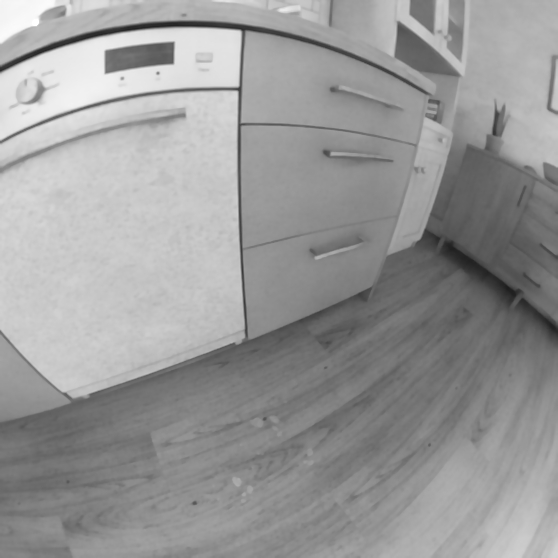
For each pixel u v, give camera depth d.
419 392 0.692
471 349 0.832
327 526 0.385
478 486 0.396
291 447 0.561
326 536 0.362
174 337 0.550
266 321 0.712
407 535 0.335
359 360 0.799
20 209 0.206
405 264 1.318
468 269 1.359
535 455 0.401
